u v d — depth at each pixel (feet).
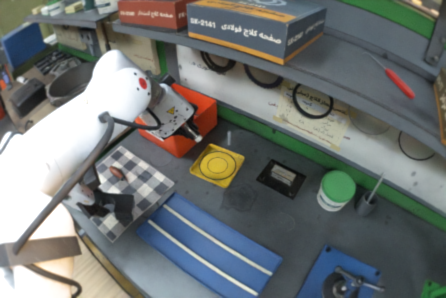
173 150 2.588
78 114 0.853
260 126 2.769
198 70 2.673
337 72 1.173
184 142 2.570
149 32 1.654
